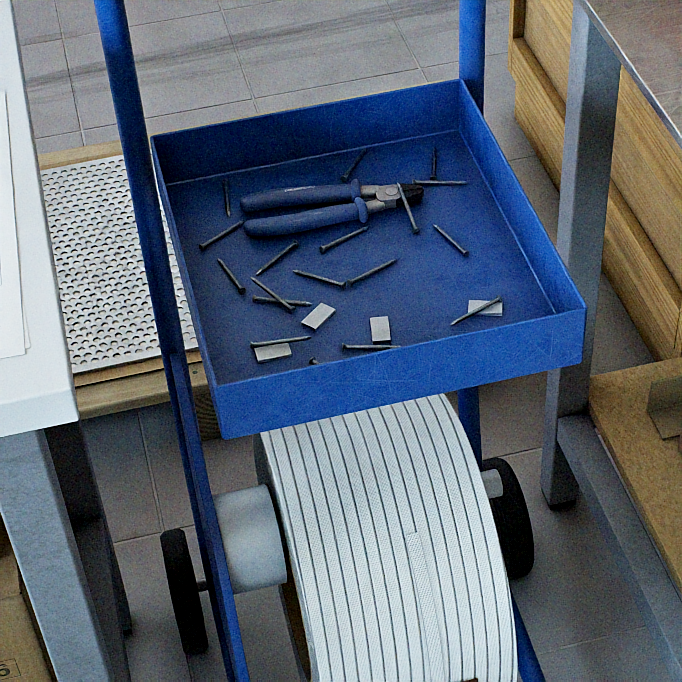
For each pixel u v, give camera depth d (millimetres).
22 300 951
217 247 1282
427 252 1263
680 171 1805
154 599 1827
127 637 1789
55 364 907
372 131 1365
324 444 1409
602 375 1789
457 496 1367
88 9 2833
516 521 1724
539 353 1143
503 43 2679
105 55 1255
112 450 2009
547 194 2360
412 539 1348
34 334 928
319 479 1375
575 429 1753
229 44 2721
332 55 2677
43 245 990
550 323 1122
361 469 1381
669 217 1926
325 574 1335
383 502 1361
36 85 2655
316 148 1363
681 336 1916
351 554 1341
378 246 1272
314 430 1431
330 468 1383
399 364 1112
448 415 1429
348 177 1344
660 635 1551
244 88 2615
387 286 1234
